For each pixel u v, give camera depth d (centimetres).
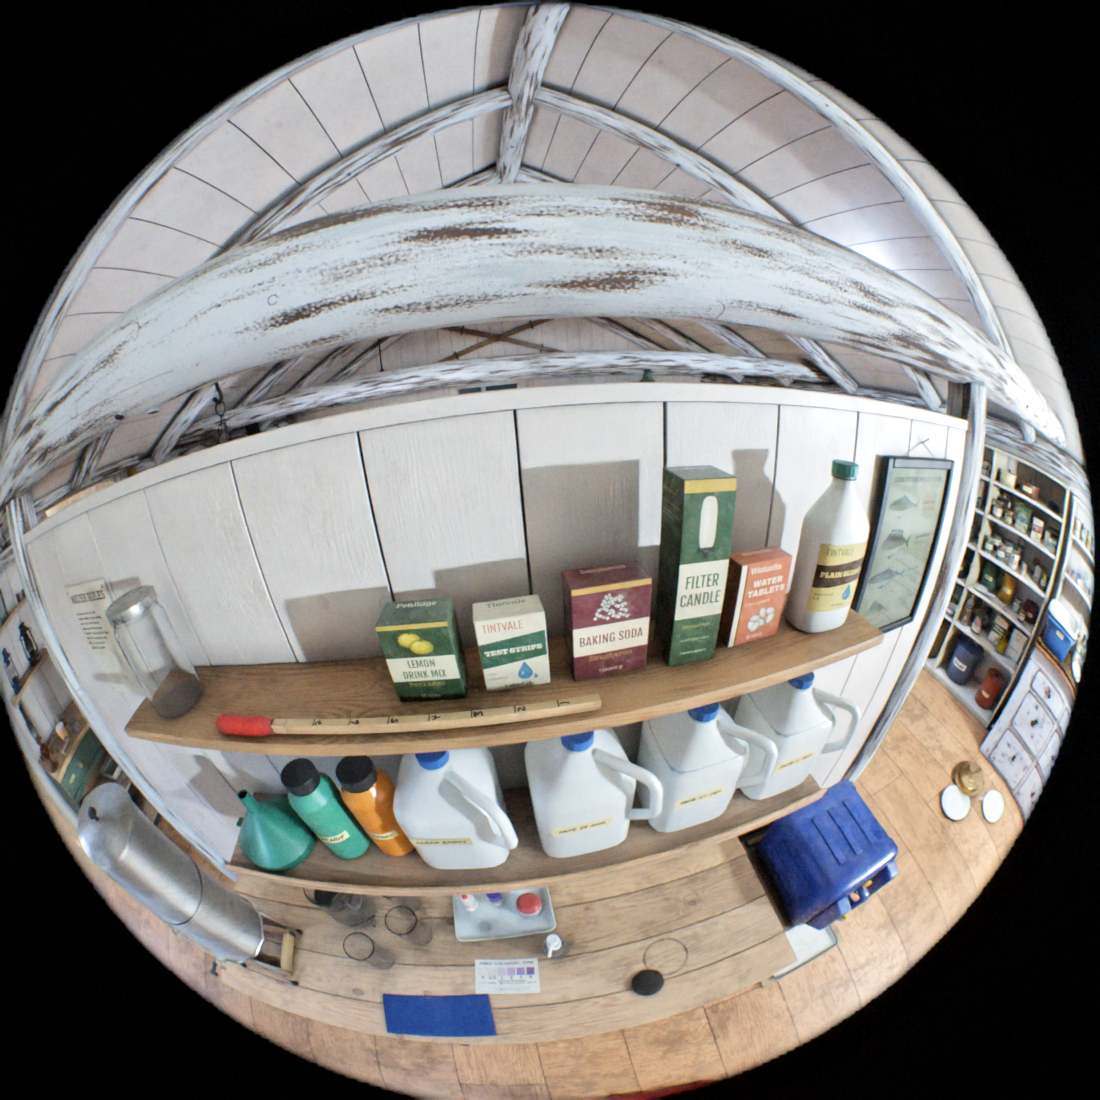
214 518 41.4
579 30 47.4
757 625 47.8
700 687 42.6
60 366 61.6
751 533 53.2
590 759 50.0
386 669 49.8
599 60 69.7
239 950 37.7
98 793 31.1
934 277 94.0
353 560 46.7
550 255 32.1
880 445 50.4
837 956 71.7
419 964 60.4
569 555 50.6
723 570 41.7
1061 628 68.5
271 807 53.2
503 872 52.2
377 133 99.7
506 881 50.7
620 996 51.3
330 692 45.5
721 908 68.7
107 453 157.5
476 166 177.3
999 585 158.4
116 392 28.1
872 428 49.0
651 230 31.0
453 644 41.3
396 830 51.9
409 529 46.3
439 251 30.3
